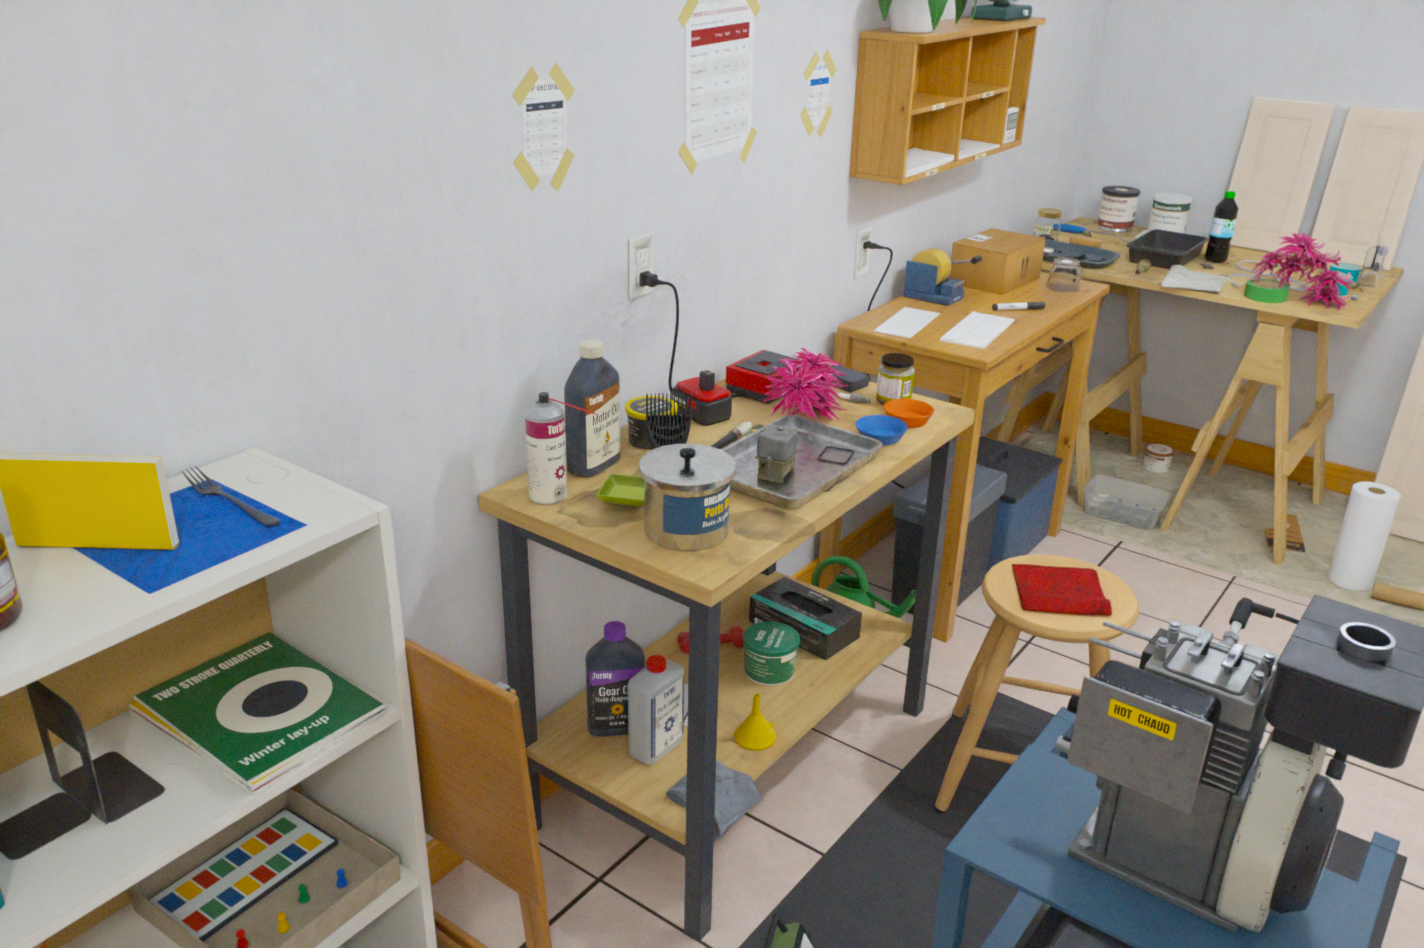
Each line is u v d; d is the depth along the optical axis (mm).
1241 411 3750
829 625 2513
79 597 1270
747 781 2152
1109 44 3760
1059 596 2265
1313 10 3400
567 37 1899
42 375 1381
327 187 1618
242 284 1555
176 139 1431
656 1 2044
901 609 2880
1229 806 1332
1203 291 3210
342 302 1691
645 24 2038
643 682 2137
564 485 1986
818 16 2454
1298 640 1240
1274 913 1402
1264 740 2648
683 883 2225
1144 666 1365
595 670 2195
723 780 2137
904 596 3074
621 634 2183
